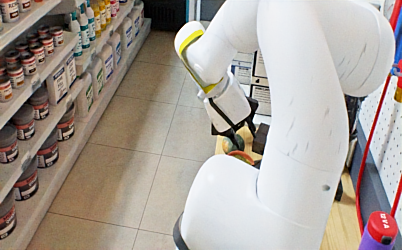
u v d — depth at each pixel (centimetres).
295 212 36.2
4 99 166.8
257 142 114.3
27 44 194.7
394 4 77.3
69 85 231.0
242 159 99.1
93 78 272.7
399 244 79.0
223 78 83.8
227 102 87.6
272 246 37.0
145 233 209.8
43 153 215.3
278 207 36.8
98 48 265.6
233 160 42.9
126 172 246.2
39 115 204.3
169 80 343.5
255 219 37.8
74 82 238.4
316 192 35.8
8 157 176.2
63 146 237.6
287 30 35.2
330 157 35.3
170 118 297.4
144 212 221.4
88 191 230.4
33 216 194.9
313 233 36.9
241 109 89.7
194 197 41.1
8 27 162.1
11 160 177.8
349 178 110.6
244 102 88.8
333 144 35.1
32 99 198.3
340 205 101.8
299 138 35.3
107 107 302.1
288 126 36.0
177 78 347.5
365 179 98.4
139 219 217.1
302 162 35.4
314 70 34.1
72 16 231.8
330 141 35.0
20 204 198.3
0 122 159.3
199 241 41.4
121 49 346.5
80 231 207.0
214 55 71.3
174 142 274.5
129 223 214.2
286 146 36.2
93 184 235.3
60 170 222.6
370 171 96.8
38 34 205.6
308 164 35.3
